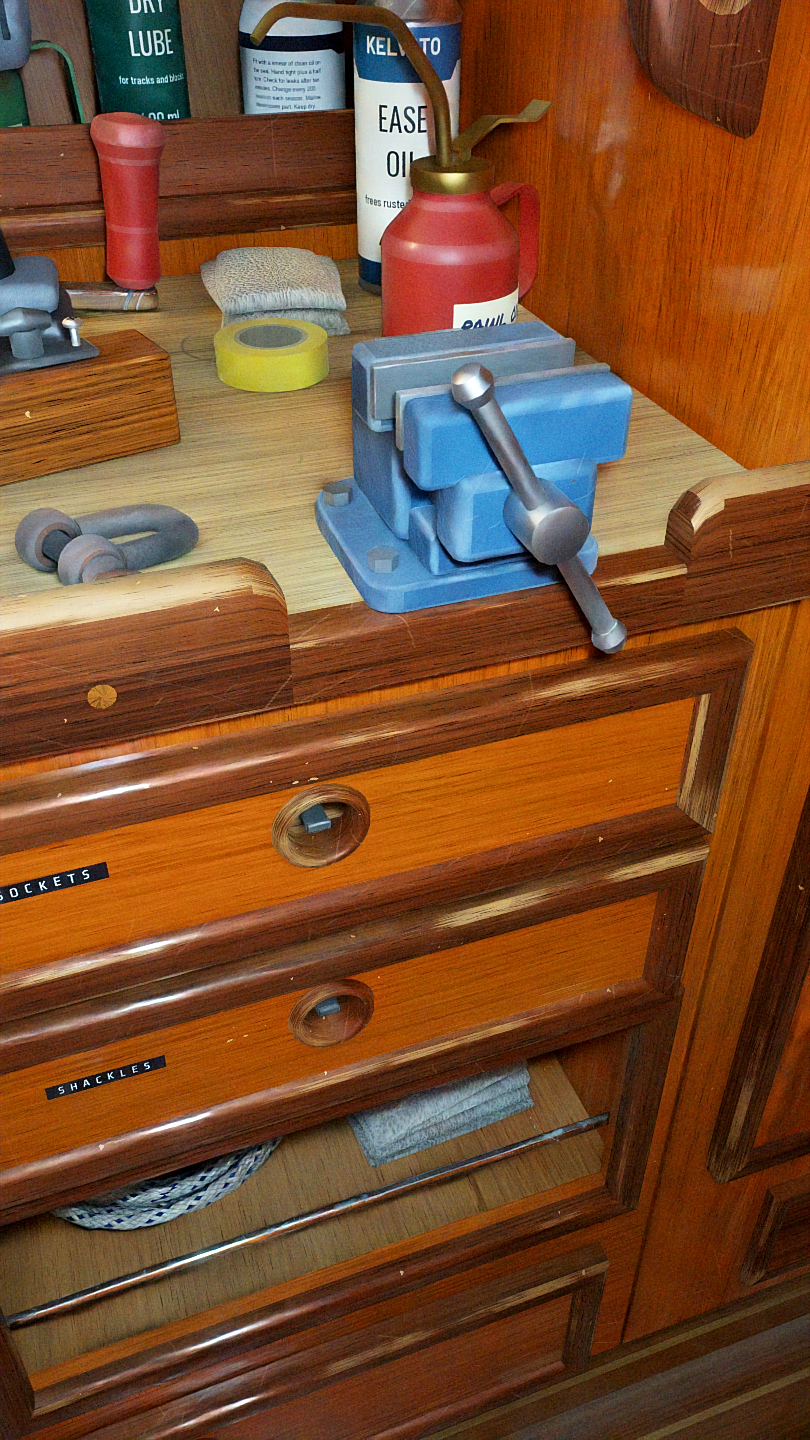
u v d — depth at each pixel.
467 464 0.392
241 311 0.675
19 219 0.724
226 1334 0.730
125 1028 0.520
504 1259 0.821
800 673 0.570
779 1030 0.727
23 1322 0.683
